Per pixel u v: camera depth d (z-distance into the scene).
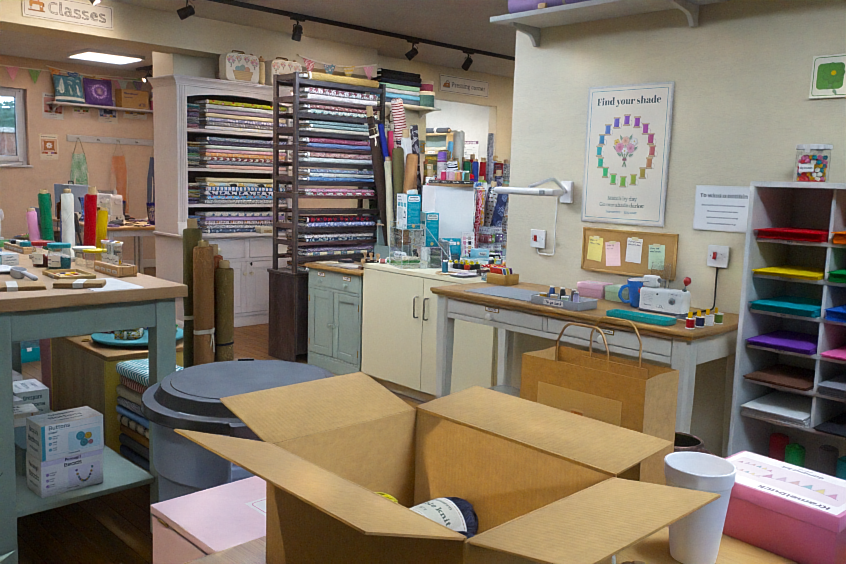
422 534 0.735
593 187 3.564
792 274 2.634
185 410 1.961
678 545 1.089
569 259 3.696
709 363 3.230
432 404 1.220
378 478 1.174
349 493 0.835
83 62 9.357
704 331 2.737
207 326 2.810
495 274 3.773
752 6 3.010
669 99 3.269
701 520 1.064
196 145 6.337
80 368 3.573
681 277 3.292
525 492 1.066
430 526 0.782
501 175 6.620
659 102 3.302
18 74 9.101
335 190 5.490
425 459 1.207
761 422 2.973
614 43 3.447
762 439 2.998
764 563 1.100
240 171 6.616
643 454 1.016
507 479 1.088
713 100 3.143
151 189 10.266
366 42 7.222
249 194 6.711
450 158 5.770
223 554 1.072
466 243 4.978
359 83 5.521
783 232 2.667
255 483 1.727
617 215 3.483
